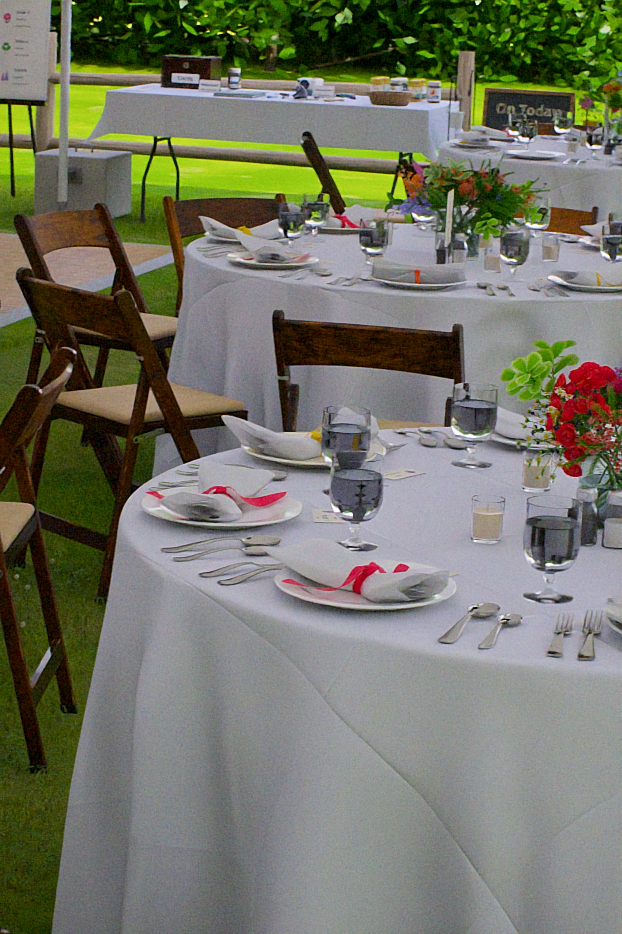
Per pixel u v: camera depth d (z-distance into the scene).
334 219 7.229
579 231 8.017
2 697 5.185
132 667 3.532
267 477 3.769
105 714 3.623
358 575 3.254
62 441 7.751
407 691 3.082
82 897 3.699
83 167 13.461
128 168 13.780
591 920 3.045
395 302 6.083
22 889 4.131
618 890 3.031
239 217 7.951
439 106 13.053
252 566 3.423
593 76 27.294
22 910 4.073
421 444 4.288
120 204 13.708
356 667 3.109
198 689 3.330
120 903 3.684
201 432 6.562
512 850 3.070
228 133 13.102
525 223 6.736
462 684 3.052
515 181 9.860
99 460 6.352
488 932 3.093
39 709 5.116
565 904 3.062
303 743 3.155
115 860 3.669
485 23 28.052
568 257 6.894
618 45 25.501
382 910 3.166
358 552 3.525
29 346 9.451
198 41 30.933
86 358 9.242
